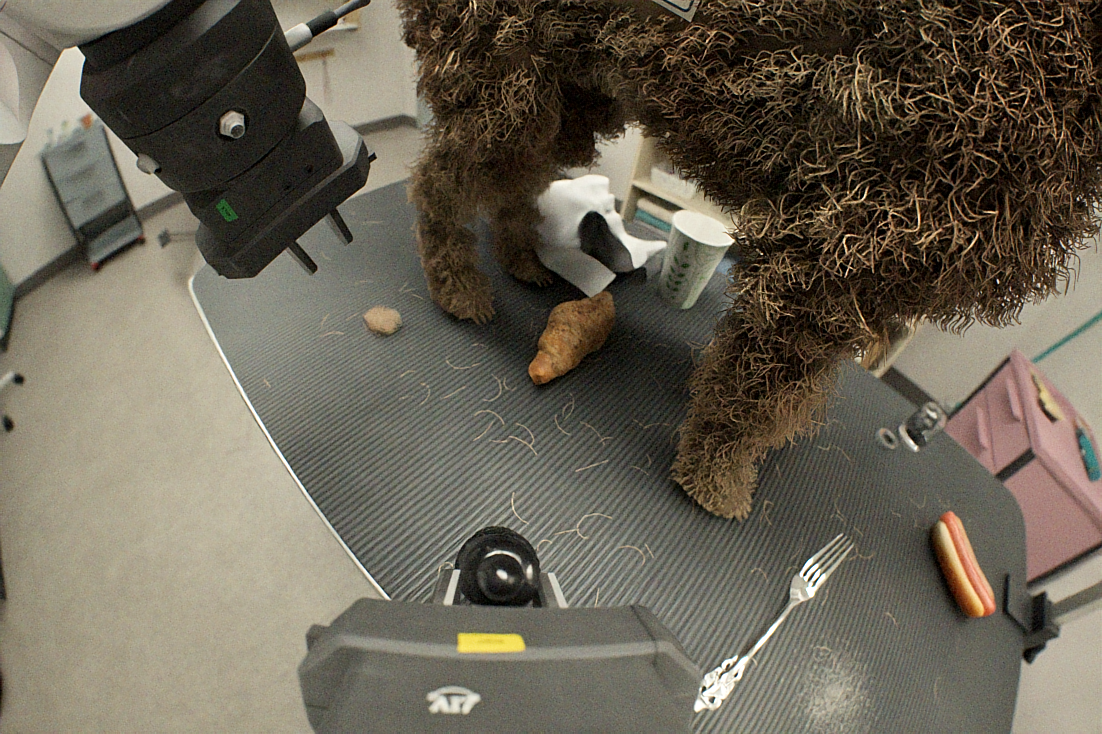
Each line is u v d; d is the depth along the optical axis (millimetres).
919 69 96
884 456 413
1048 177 80
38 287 1492
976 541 341
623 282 552
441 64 251
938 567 319
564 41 226
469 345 441
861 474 392
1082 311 767
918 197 122
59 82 1003
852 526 349
